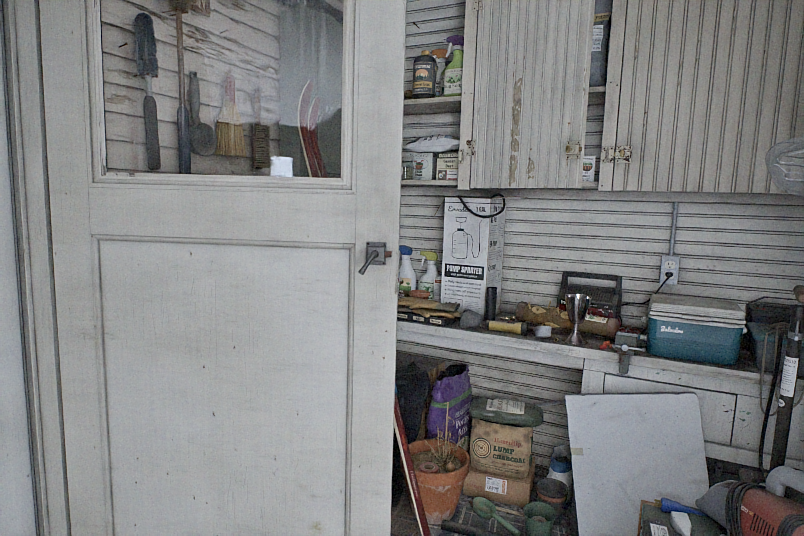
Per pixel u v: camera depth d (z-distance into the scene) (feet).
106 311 4.172
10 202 4.281
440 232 8.046
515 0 6.058
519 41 6.054
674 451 5.350
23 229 4.286
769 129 5.263
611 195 6.799
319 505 4.244
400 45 3.669
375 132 3.765
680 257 6.576
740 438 5.356
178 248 4.050
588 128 6.905
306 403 4.133
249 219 3.931
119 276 4.122
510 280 7.620
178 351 4.166
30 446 4.565
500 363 7.828
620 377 5.835
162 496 4.355
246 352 4.118
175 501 4.351
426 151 7.435
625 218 6.818
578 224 7.100
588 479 5.688
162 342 4.167
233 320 4.091
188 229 3.982
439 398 7.058
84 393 4.243
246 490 4.281
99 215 4.028
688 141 5.606
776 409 5.183
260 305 4.056
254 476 4.258
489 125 6.476
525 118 6.060
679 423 5.351
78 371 4.221
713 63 5.421
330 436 4.154
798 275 6.025
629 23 5.740
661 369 5.524
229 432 4.223
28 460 4.587
